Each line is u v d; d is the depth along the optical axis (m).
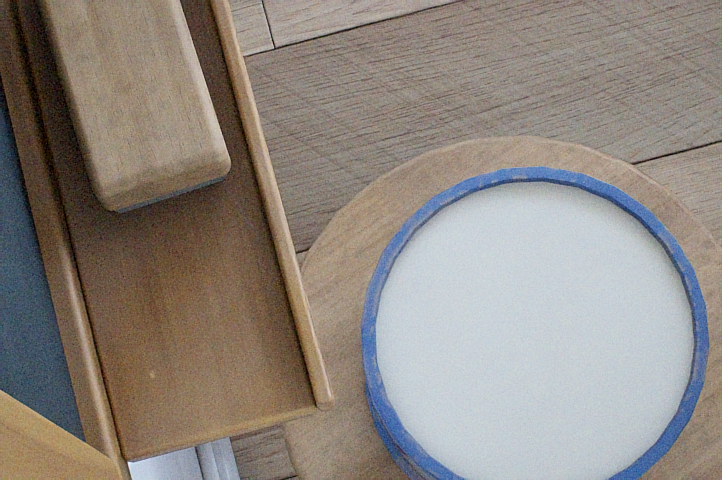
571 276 0.822
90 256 0.572
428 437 0.807
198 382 0.563
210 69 0.585
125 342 0.566
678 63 1.248
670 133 1.237
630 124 1.239
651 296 0.819
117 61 0.549
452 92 1.246
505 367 0.813
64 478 0.434
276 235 0.562
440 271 0.823
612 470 0.802
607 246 0.825
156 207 0.575
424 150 1.238
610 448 0.804
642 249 0.824
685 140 1.236
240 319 0.567
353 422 0.915
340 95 1.247
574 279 0.822
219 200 0.575
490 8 1.260
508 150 0.945
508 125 1.240
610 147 1.236
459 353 0.815
